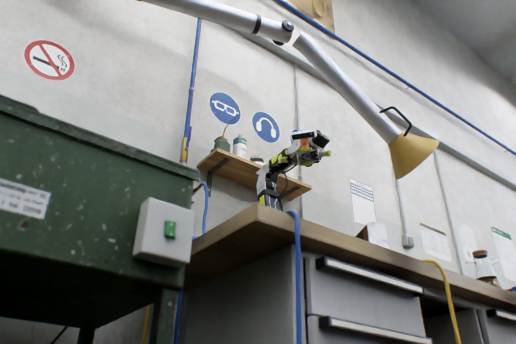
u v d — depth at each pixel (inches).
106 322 48.86
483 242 131.30
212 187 78.94
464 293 61.24
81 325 50.44
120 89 75.83
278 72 105.23
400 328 50.42
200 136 82.24
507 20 186.92
